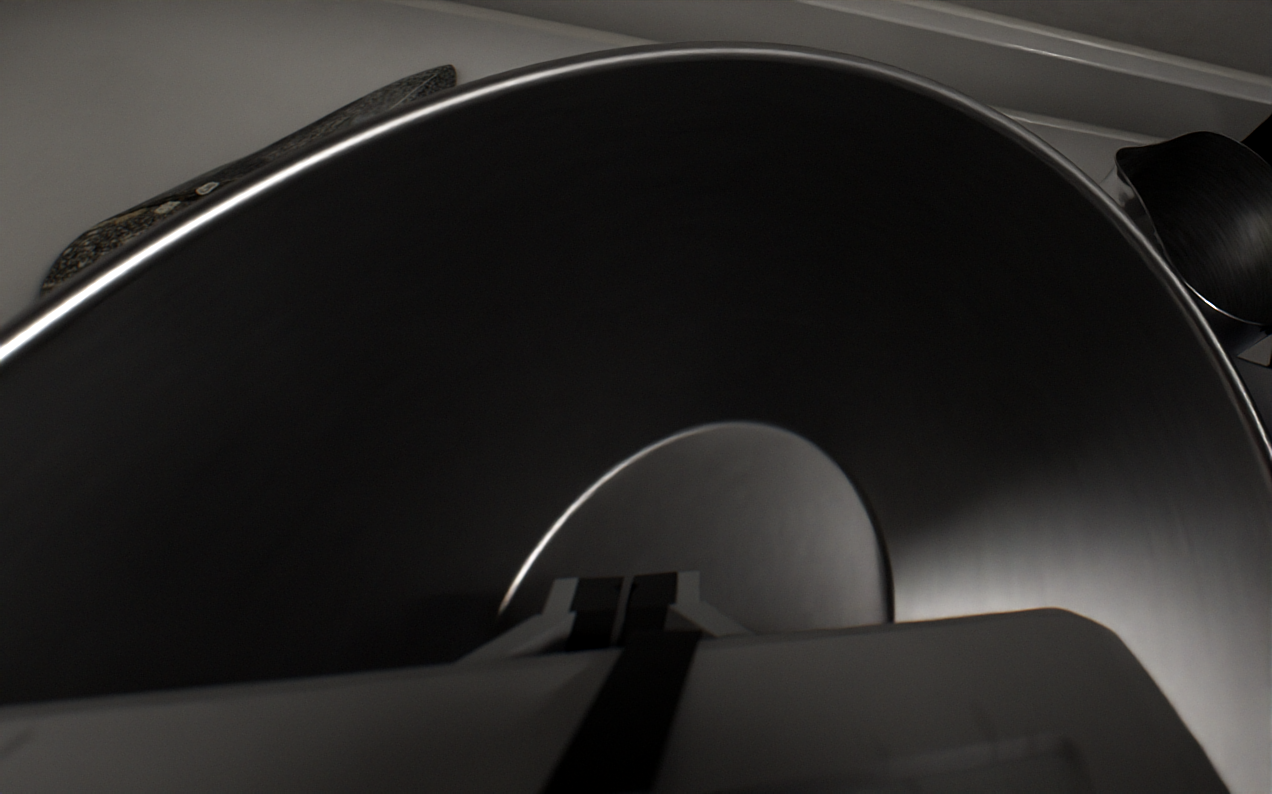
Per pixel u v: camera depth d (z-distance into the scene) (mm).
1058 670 128
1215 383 208
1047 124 415
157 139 254
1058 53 374
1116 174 274
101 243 215
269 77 281
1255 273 313
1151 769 107
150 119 258
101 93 258
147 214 223
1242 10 376
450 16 326
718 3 334
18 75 252
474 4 329
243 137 264
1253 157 305
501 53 323
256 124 269
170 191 239
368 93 291
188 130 260
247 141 264
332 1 311
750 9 337
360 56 299
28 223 227
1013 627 140
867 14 344
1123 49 395
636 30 346
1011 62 375
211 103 268
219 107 268
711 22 343
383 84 295
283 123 272
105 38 270
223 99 270
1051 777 107
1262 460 194
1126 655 136
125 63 267
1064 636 139
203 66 275
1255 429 198
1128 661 134
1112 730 115
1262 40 396
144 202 235
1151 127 427
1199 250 350
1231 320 243
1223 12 377
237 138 263
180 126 259
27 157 238
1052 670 128
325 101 283
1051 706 119
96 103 255
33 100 249
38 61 257
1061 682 125
